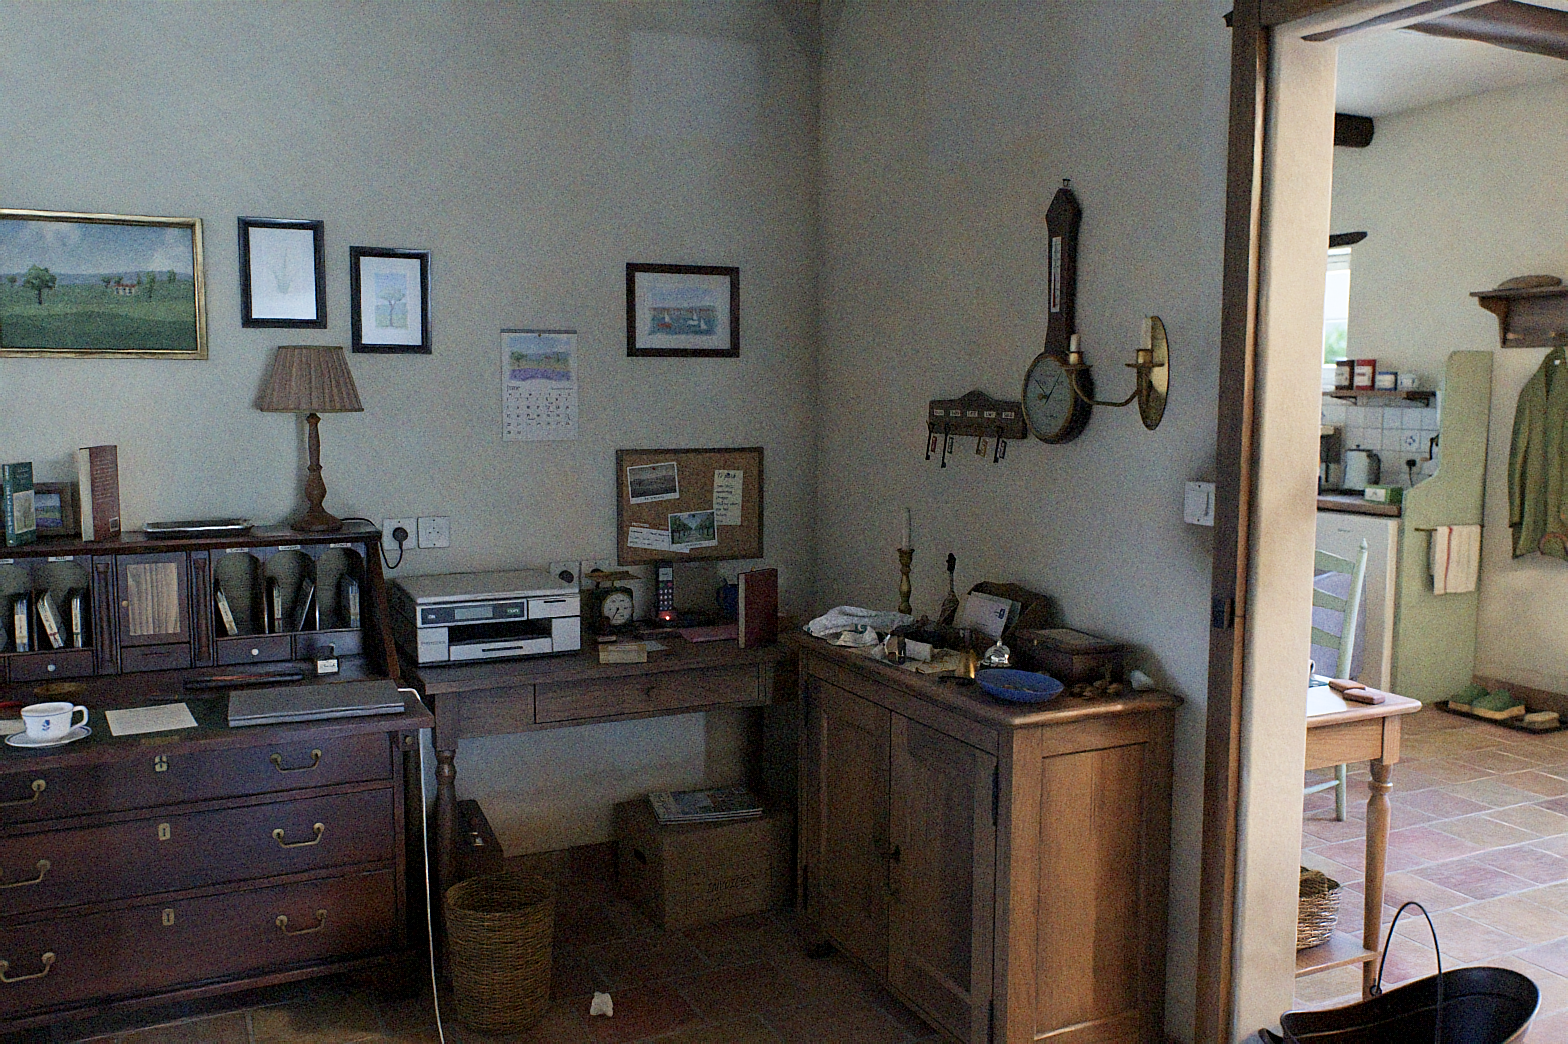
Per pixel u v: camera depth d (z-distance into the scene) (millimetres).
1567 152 5555
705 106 3738
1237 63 2386
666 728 3869
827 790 3173
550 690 3145
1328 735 2750
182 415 3233
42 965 2751
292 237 3298
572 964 3264
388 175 3387
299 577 3362
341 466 3405
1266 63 2355
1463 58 5261
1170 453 2628
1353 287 6564
